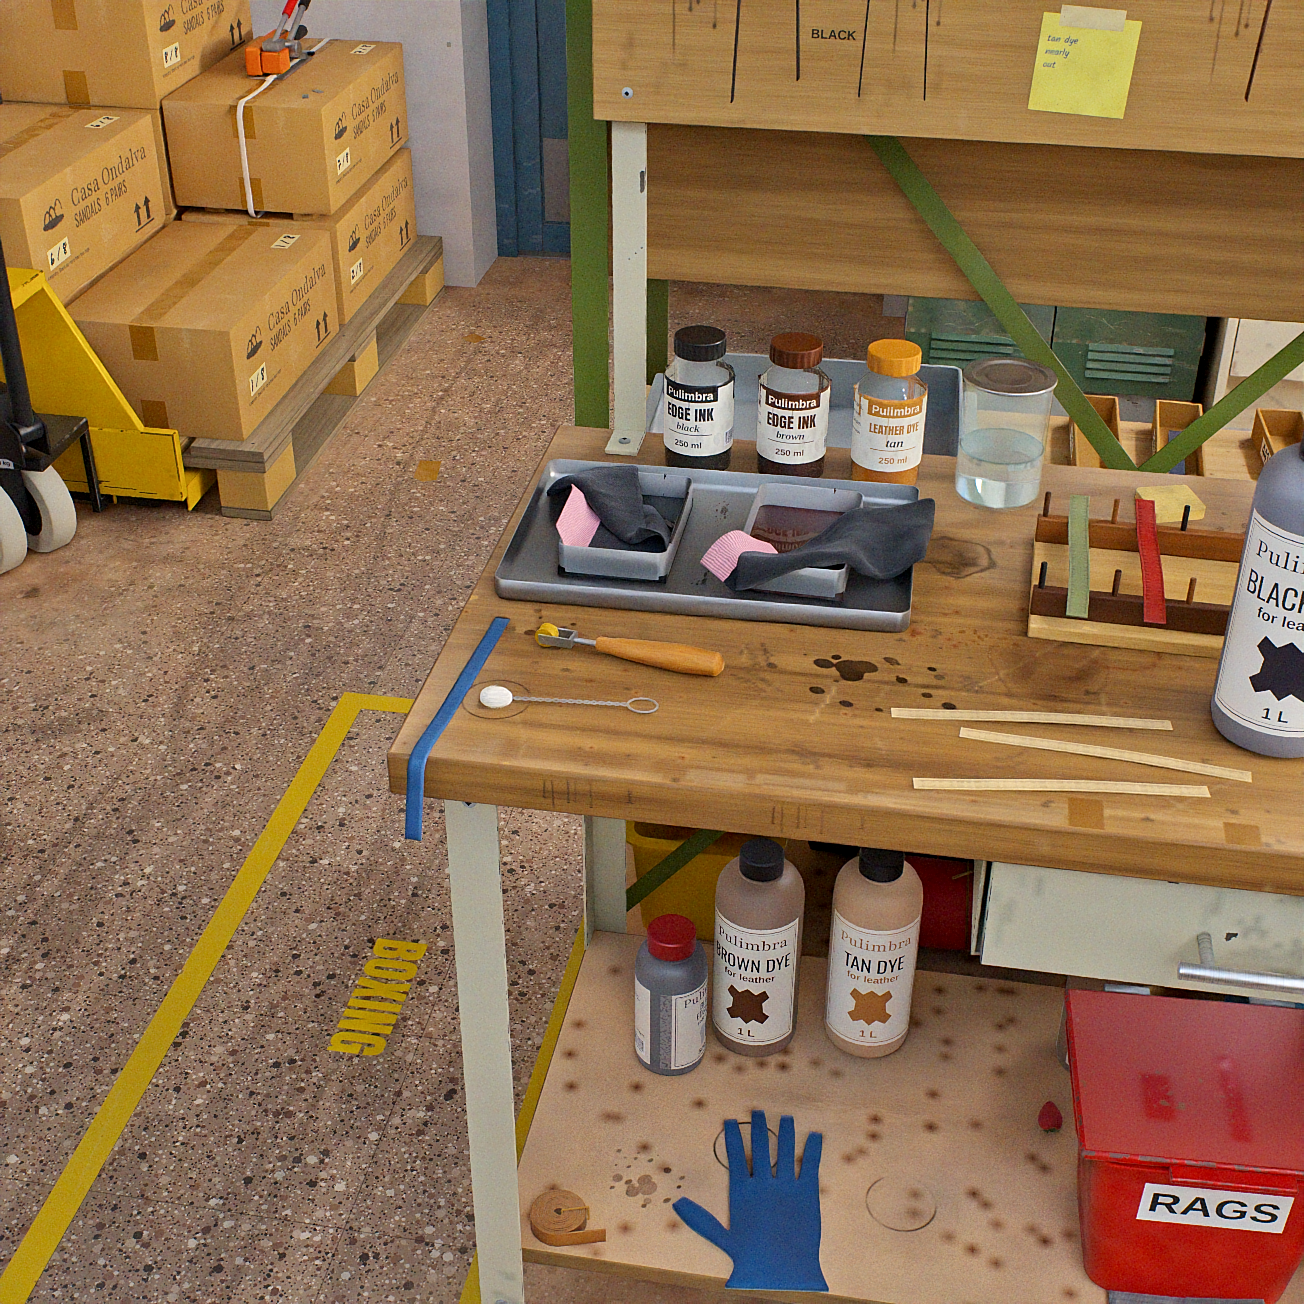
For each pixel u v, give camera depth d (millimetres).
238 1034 2207
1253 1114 1477
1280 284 1589
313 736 2750
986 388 1496
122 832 2547
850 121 1469
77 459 3261
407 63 4109
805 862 2307
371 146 3859
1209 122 1419
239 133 3580
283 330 3443
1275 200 1551
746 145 1608
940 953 2161
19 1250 1928
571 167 1637
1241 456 1963
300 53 3805
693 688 1313
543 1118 1750
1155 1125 1466
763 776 1221
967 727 1272
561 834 2547
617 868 1935
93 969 2305
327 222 3683
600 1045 1834
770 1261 1598
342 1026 2218
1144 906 1211
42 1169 2025
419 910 2406
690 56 1464
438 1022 2226
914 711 1288
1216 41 1386
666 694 1306
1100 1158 1443
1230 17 1376
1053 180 1576
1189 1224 1502
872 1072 1803
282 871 2474
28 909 2404
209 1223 1961
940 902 2093
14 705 2819
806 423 1556
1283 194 1547
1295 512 1144
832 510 1527
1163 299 1615
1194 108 1416
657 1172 1693
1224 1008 1582
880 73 1444
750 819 1216
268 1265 1914
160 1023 2221
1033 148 1564
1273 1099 1491
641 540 1453
